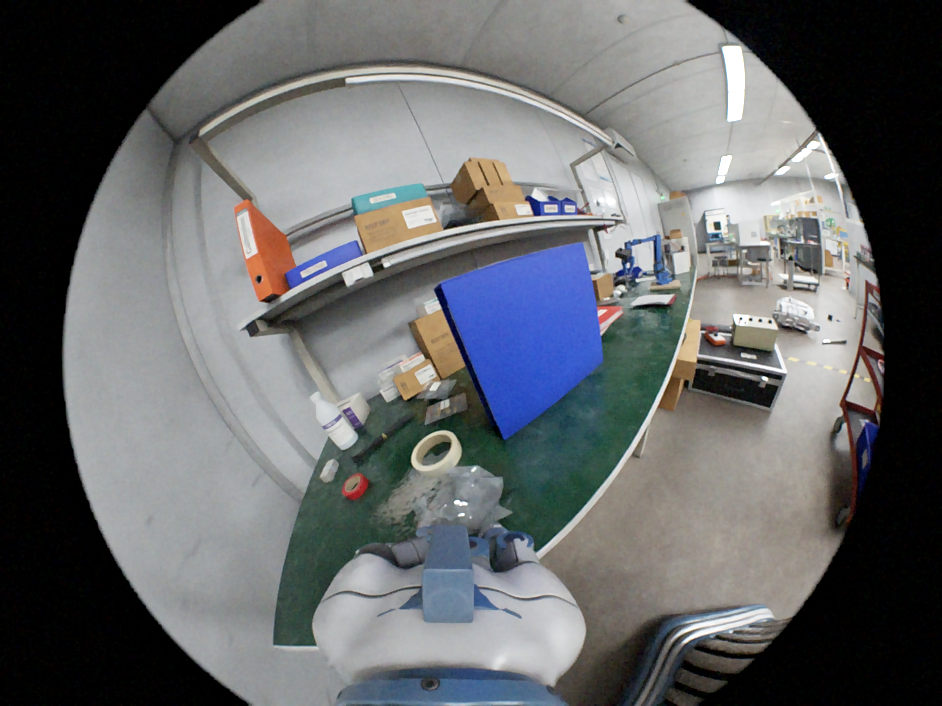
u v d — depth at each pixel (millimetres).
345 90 363
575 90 782
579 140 1193
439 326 648
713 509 303
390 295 788
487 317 257
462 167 584
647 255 2214
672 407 816
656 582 240
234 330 470
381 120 537
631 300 683
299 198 499
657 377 275
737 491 266
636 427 219
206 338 390
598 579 367
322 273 436
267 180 388
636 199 1936
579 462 220
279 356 596
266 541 326
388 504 256
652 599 195
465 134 751
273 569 258
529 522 174
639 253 2016
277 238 391
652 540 384
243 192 285
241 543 219
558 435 279
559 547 551
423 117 621
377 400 736
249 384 530
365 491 294
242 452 473
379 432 491
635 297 697
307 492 316
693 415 710
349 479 313
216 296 393
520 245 1055
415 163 691
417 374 610
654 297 578
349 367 754
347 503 271
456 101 655
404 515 230
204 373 393
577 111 1111
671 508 438
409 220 493
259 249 281
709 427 587
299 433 669
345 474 355
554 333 314
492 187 604
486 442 329
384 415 582
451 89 609
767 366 346
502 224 630
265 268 302
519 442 300
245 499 361
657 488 549
